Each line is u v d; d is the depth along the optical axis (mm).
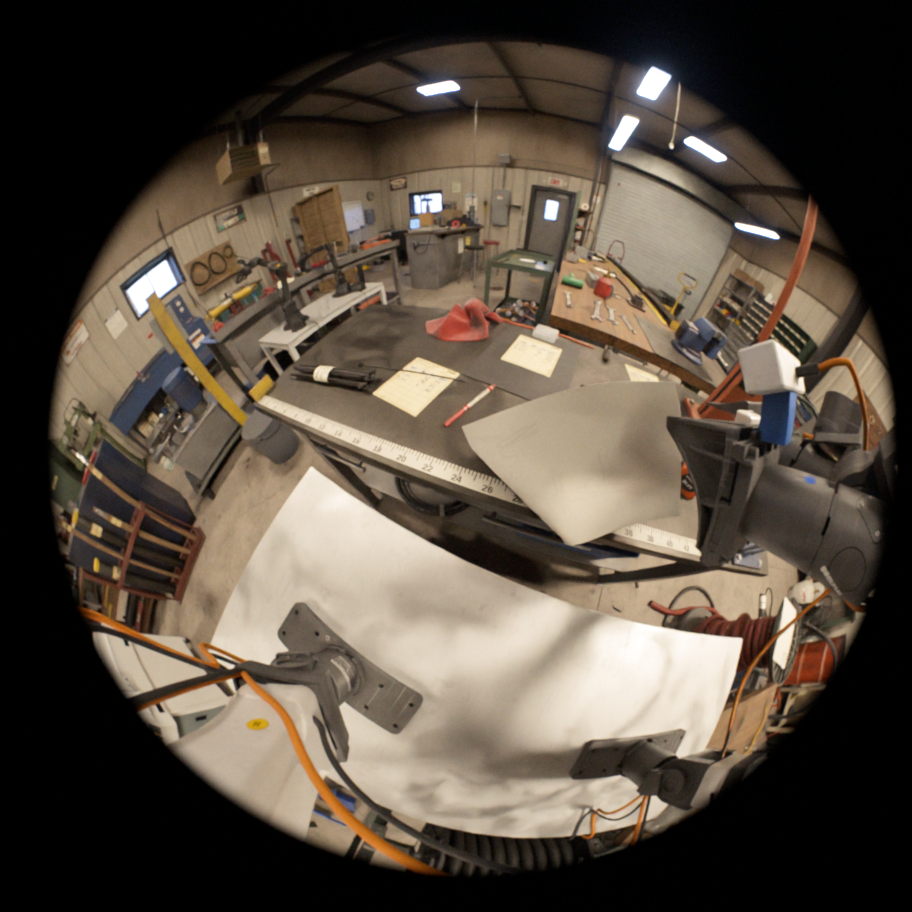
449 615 218
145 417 1038
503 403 442
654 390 148
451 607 223
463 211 3602
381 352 534
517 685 171
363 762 89
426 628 208
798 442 84
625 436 209
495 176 2682
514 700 160
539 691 165
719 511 92
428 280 2889
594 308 759
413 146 2170
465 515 999
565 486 267
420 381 469
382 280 3470
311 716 53
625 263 3367
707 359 2753
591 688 160
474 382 473
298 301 1308
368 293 1385
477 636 205
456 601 227
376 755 101
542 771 92
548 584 1004
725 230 1384
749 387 60
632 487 233
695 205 1416
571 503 269
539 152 1975
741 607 724
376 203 3446
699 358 616
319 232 2299
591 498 259
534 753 112
